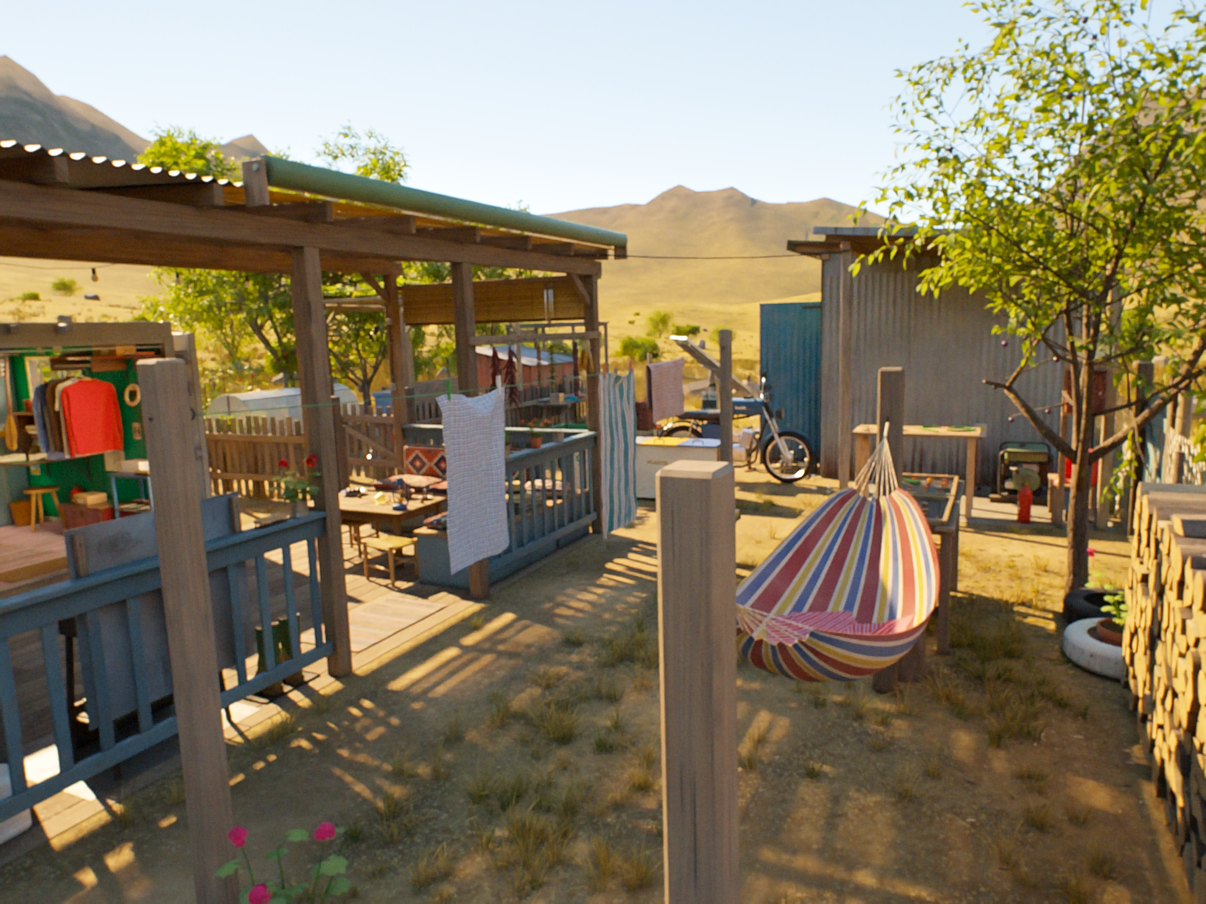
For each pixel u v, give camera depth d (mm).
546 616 5229
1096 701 3886
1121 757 3398
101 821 3172
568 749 3577
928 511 4637
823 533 3328
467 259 5309
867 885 2673
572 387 13568
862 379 9155
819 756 3460
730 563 1378
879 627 2813
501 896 2671
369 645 4813
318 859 2892
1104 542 6534
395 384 8002
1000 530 6983
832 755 3465
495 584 5909
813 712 3847
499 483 3278
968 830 2943
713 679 1348
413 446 7931
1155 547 3249
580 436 6857
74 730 3576
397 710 3999
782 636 2725
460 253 5238
